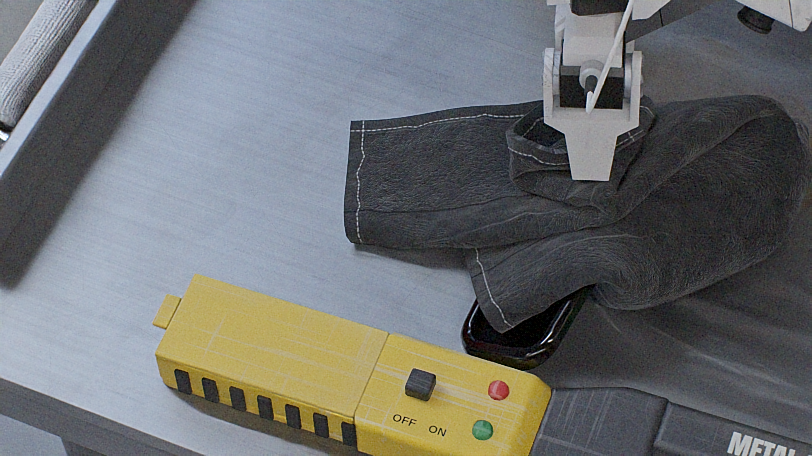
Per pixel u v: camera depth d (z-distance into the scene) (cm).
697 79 110.3
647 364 100.7
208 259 104.8
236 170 107.8
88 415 100.5
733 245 101.1
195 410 100.0
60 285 104.1
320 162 107.9
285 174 107.6
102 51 109.1
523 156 101.1
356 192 105.8
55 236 105.8
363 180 106.4
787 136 102.8
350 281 103.8
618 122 95.7
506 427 95.6
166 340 98.6
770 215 102.0
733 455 95.6
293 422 98.3
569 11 94.4
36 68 114.4
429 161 106.2
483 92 110.2
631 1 87.8
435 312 102.7
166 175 107.7
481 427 95.2
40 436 197.3
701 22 112.5
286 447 98.7
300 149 108.4
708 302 102.6
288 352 98.1
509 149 102.0
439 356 97.8
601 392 97.4
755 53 111.2
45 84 106.2
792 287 103.0
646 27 93.5
